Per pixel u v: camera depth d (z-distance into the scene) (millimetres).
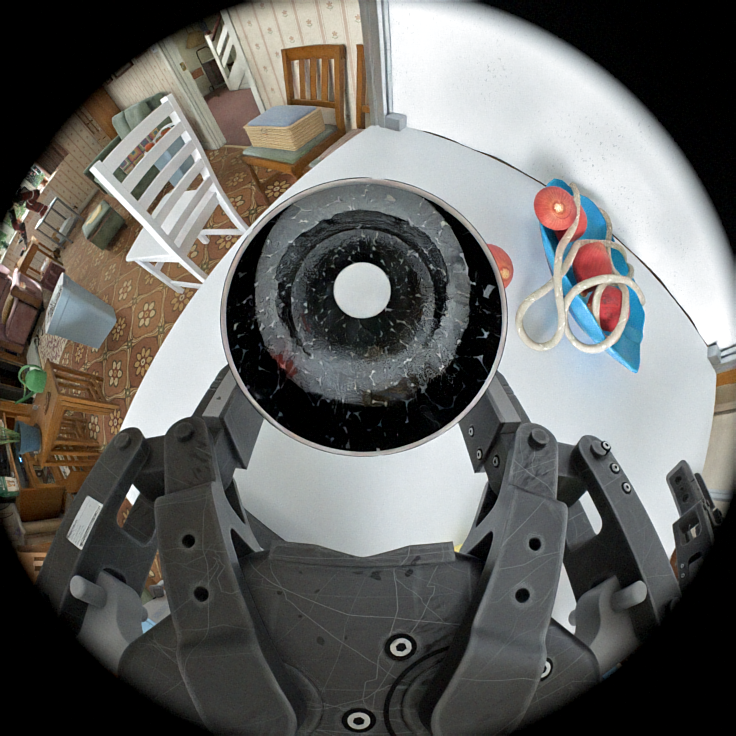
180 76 833
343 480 334
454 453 329
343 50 567
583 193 358
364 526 319
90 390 1180
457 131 421
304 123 834
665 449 280
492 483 66
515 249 380
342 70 673
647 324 331
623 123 158
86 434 1252
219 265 420
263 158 980
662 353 316
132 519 50
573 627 233
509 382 340
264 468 345
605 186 301
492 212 399
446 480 323
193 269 987
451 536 306
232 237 1406
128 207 540
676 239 240
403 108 423
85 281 1580
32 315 1464
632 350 282
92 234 1320
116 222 1476
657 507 259
